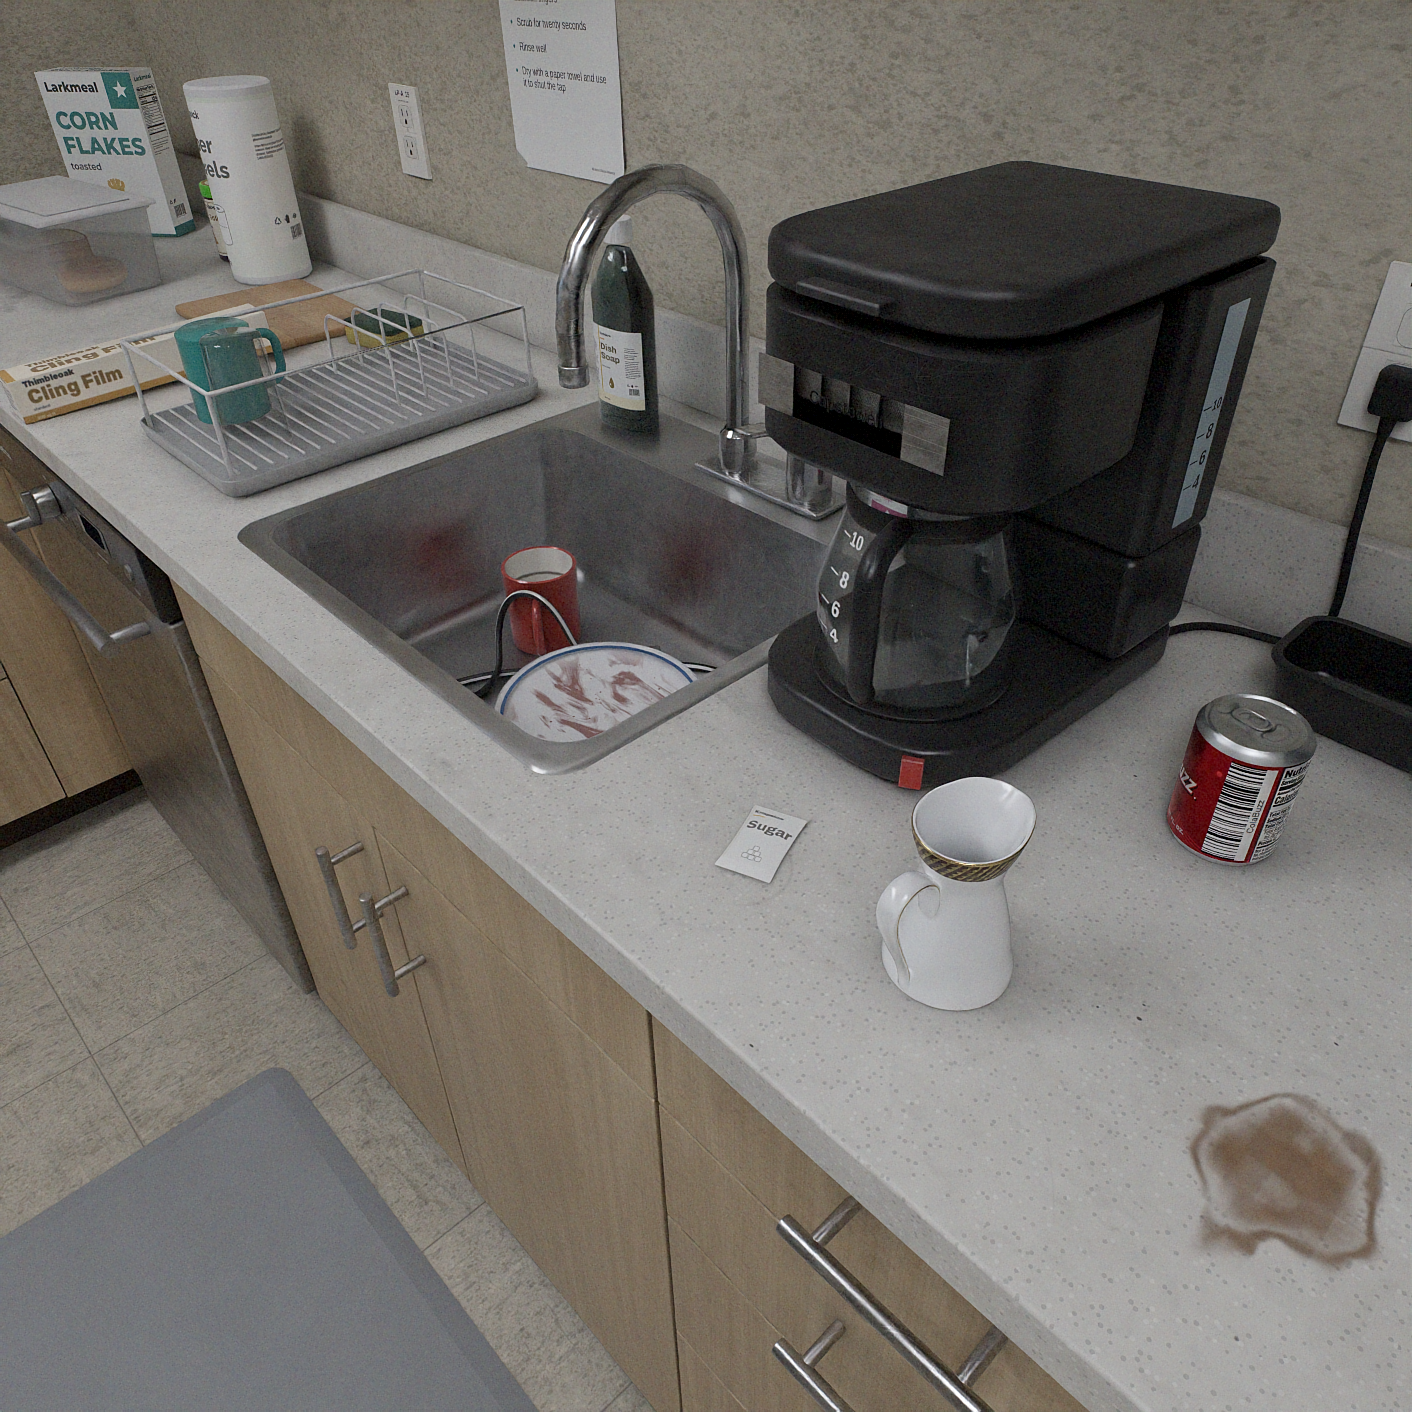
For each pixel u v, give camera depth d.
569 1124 0.957
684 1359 1.005
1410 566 0.793
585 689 1.050
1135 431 0.661
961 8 0.889
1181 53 0.785
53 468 1.276
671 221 1.237
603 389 1.233
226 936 1.853
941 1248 0.513
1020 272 0.556
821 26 0.990
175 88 2.053
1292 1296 0.480
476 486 1.230
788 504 1.081
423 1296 1.363
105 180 1.970
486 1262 1.404
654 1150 0.823
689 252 1.237
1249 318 0.688
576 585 1.202
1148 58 0.802
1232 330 0.679
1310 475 0.843
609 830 0.726
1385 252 0.745
